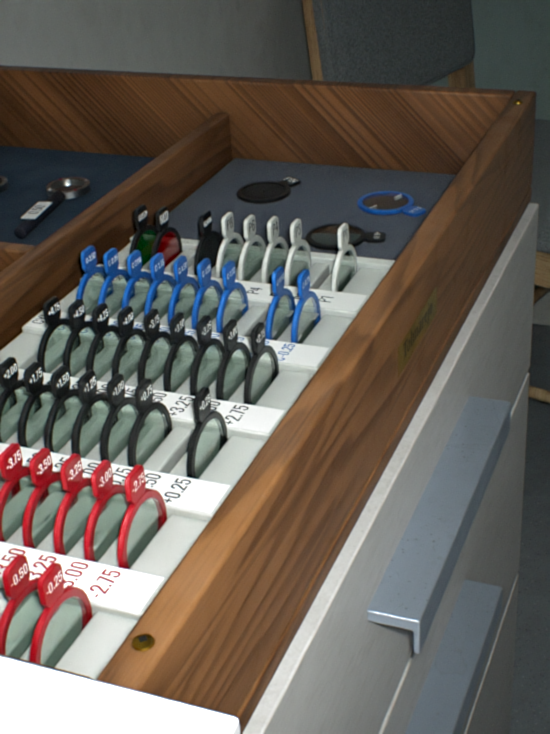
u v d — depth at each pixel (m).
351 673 0.525
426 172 0.837
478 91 0.799
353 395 0.483
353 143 0.847
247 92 0.860
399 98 0.818
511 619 1.001
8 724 0.279
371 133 0.838
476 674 0.700
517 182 0.770
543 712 1.468
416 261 0.562
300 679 0.454
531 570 1.708
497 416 0.672
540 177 1.763
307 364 0.570
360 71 1.748
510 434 0.860
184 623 0.350
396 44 1.812
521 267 0.806
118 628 0.417
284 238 0.745
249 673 0.410
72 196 0.843
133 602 0.424
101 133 0.925
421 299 0.569
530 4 2.084
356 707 0.541
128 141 0.919
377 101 0.825
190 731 0.274
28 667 0.296
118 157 0.923
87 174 0.892
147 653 0.338
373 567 0.536
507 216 0.753
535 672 1.529
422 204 0.780
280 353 0.581
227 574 0.377
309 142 0.860
